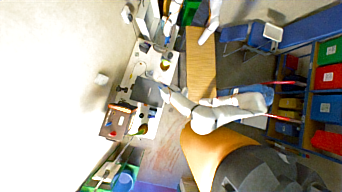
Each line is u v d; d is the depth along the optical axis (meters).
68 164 0.591
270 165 0.605
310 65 1.507
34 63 0.310
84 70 0.501
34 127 0.362
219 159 0.745
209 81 1.094
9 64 0.262
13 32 0.253
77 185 0.754
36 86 0.332
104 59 0.624
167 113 1.673
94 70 0.568
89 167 0.852
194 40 1.106
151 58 0.974
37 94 0.341
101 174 0.888
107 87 0.752
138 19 0.800
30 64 0.301
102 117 0.813
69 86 0.447
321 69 1.414
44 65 0.336
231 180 0.573
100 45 0.555
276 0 1.226
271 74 2.027
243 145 0.764
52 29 0.328
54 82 0.382
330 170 1.284
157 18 1.130
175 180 1.610
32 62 0.304
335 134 1.218
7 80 0.267
